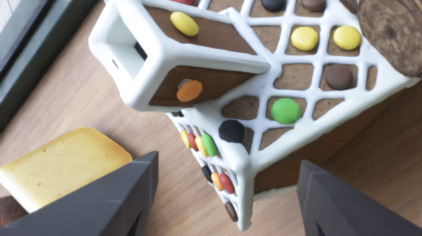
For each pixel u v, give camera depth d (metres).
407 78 0.226
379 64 0.231
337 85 0.224
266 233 0.361
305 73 0.233
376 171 0.307
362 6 0.226
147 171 0.121
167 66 0.184
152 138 0.440
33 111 0.572
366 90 0.225
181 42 0.197
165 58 0.182
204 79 0.209
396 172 0.299
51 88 0.547
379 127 0.306
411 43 0.207
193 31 0.202
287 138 0.216
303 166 0.130
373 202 0.107
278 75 0.231
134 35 0.192
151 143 0.441
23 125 0.587
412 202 0.293
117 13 0.199
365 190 0.312
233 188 0.247
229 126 0.213
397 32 0.213
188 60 0.190
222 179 0.248
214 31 0.226
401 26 0.208
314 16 0.248
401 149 0.297
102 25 0.203
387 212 0.103
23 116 0.587
